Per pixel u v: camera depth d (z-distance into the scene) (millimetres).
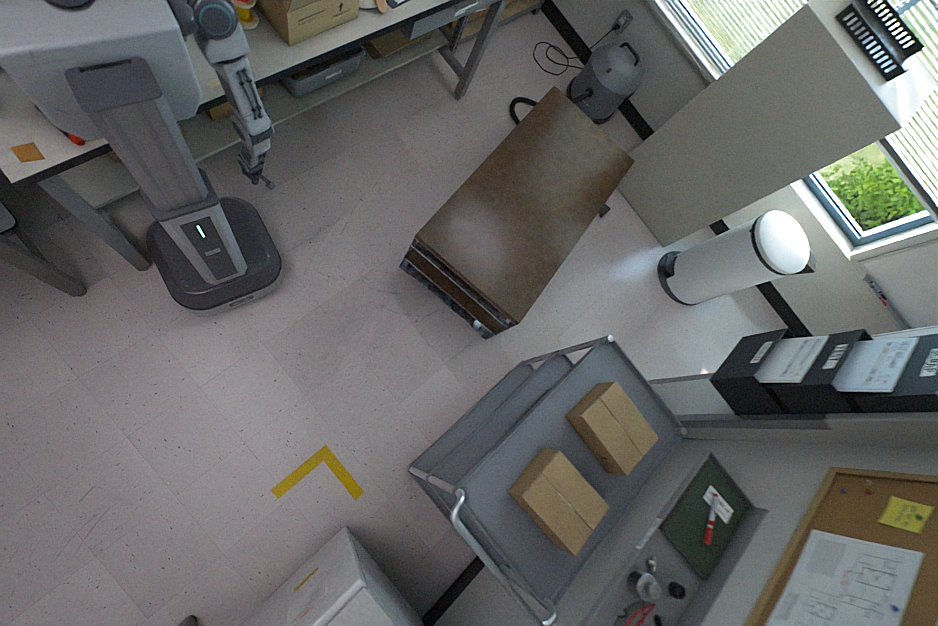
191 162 1079
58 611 1613
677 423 1635
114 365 1839
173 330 1937
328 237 2253
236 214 1883
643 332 2750
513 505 1381
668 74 2757
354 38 1530
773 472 1362
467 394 2296
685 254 2784
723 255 2482
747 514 1291
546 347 2508
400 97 2581
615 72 2609
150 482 1787
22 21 765
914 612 840
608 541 1603
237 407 1947
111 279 1907
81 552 1671
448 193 2535
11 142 1133
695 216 2650
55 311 1817
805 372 1324
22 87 813
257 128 1229
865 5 1876
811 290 2904
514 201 2136
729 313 3020
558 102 2374
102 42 808
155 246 1773
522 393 1855
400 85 2600
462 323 2378
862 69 1759
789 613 981
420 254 2218
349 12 1507
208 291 1775
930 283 2396
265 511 1890
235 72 1075
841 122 1884
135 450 1795
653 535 1191
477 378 2333
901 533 970
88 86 808
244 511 1866
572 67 3083
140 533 1739
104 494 1732
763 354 1463
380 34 1593
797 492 1245
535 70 2967
